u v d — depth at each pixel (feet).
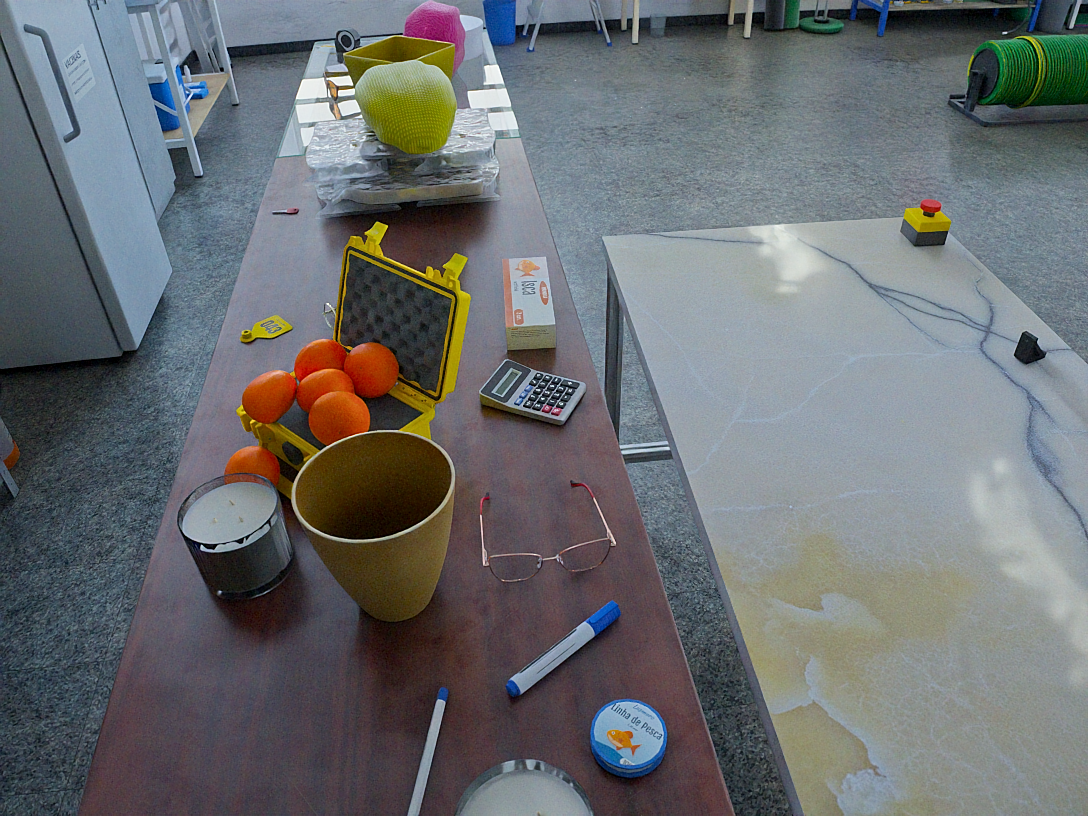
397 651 2.596
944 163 13.004
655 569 2.831
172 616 2.719
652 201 12.066
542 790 1.976
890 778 2.604
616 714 2.345
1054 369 4.306
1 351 8.779
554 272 4.464
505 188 5.350
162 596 2.787
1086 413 4.012
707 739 2.332
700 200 12.057
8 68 7.062
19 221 7.929
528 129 14.547
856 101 15.405
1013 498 3.570
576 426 3.443
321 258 4.669
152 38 16.201
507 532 2.985
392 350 3.337
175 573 2.867
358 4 18.747
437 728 2.361
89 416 8.419
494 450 3.338
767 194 12.175
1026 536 3.393
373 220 5.035
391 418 3.179
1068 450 3.803
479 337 3.986
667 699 2.437
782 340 4.580
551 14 19.465
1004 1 18.954
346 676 2.527
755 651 3.005
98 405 8.563
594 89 16.229
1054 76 13.853
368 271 3.317
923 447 3.852
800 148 13.577
